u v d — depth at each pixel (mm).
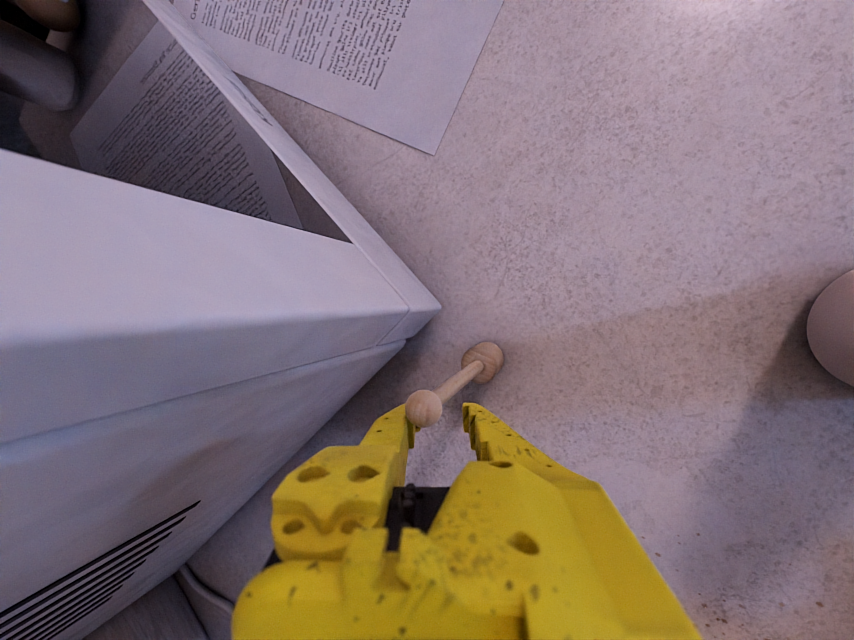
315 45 239
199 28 278
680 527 180
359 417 248
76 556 115
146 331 58
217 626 322
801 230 155
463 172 208
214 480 158
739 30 158
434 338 223
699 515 176
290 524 60
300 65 245
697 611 180
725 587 174
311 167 213
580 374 192
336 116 238
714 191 165
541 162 192
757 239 160
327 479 66
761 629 170
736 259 164
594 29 178
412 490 69
